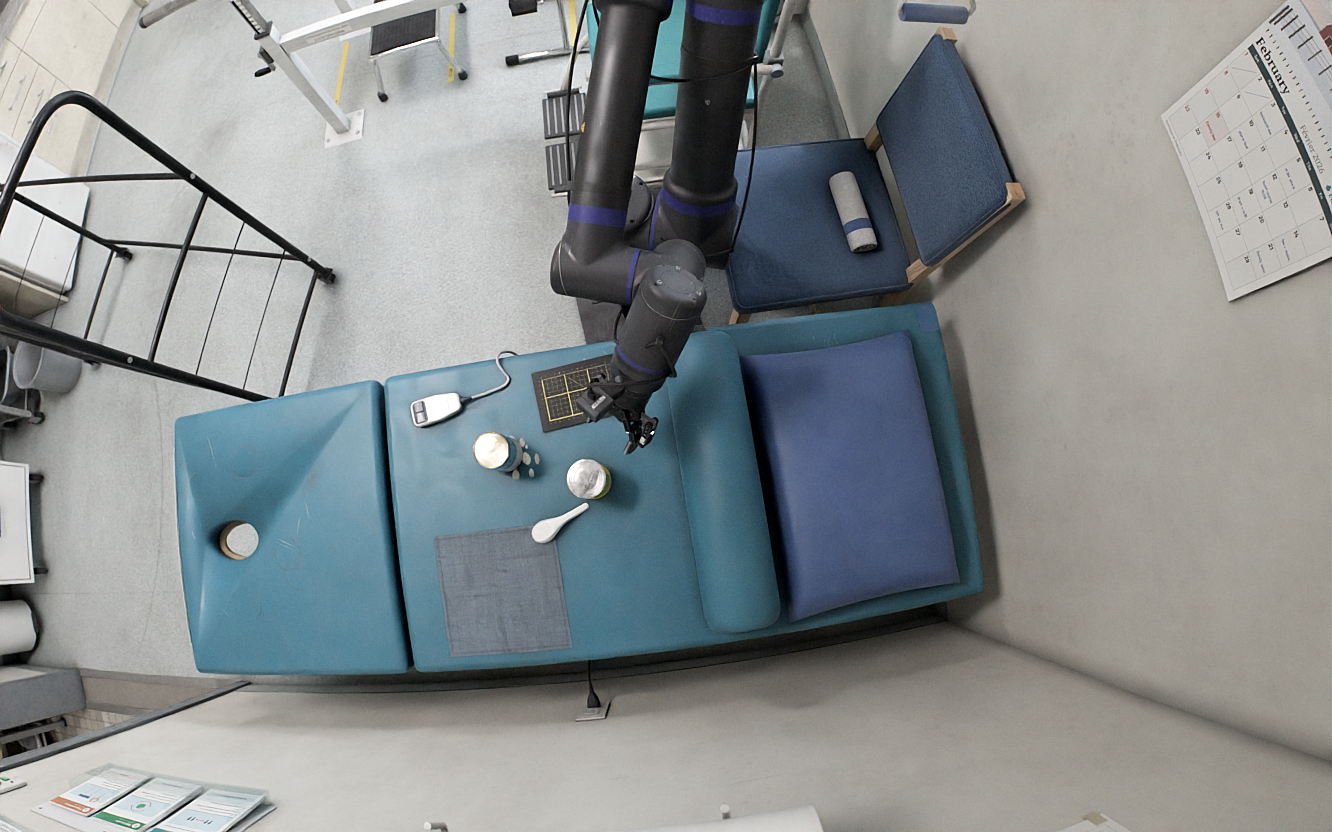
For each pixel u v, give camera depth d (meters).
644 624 1.211
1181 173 0.622
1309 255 0.436
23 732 1.420
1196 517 0.693
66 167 1.865
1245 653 0.581
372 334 1.904
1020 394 1.171
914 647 1.470
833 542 1.130
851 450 1.153
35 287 1.744
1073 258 0.917
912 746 0.896
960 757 0.812
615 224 0.951
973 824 0.618
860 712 1.104
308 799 0.874
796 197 1.439
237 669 1.195
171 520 1.819
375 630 1.210
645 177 1.750
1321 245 0.415
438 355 1.891
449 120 2.018
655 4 0.816
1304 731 0.447
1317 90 0.354
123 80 2.138
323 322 1.913
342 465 1.262
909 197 1.300
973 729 0.900
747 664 1.611
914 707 1.066
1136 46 0.625
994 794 0.674
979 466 1.397
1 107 1.371
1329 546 0.447
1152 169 0.677
